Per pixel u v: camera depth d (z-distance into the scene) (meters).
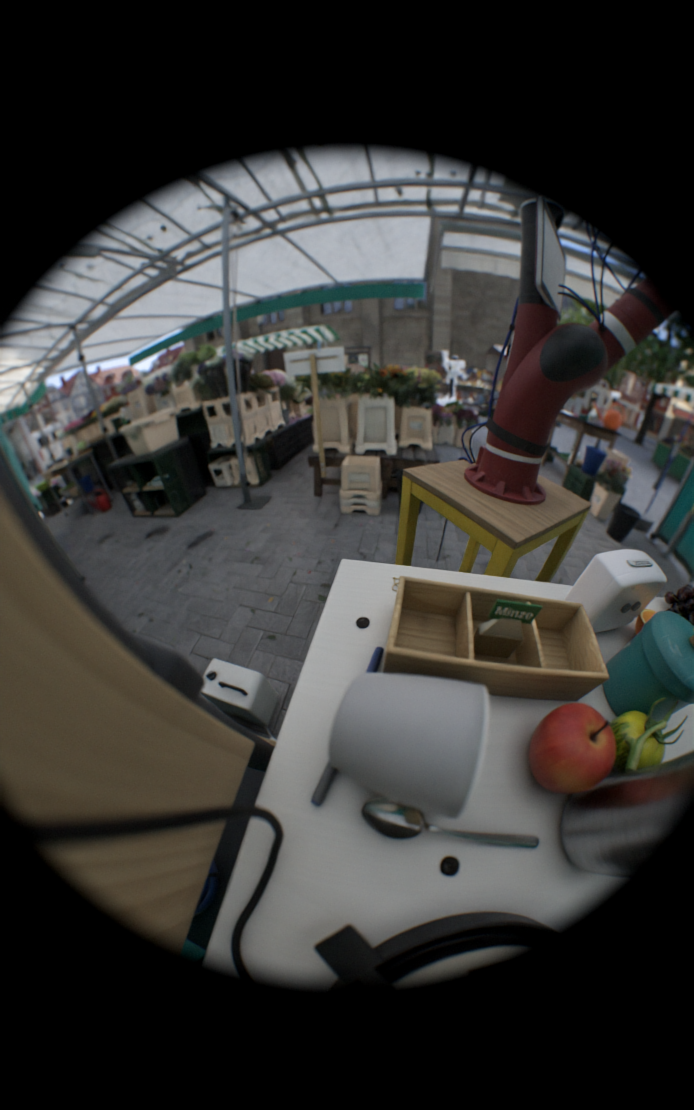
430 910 0.078
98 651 0.055
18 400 2.163
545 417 0.352
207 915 0.154
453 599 0.236
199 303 2.279
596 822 0.071
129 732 0.063
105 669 0.057
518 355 0.331
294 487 2.338
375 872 0.103
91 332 1.456
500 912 0.065
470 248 1.078
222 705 0.754
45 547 0.052
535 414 0.355
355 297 2.617
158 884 0.052
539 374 0.303
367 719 0.125
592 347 0.226
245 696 0.697
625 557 0.176
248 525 1.872
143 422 1.511
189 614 1.239
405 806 0.133
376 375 1.529
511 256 1.016
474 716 0.109
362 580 0.308
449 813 0.093
